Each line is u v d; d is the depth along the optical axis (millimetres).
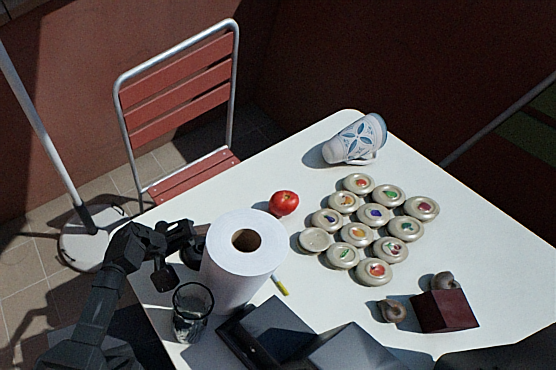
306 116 1468
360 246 587
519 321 495
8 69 752
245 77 1614
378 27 1020
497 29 776
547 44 714
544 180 817
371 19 1029
